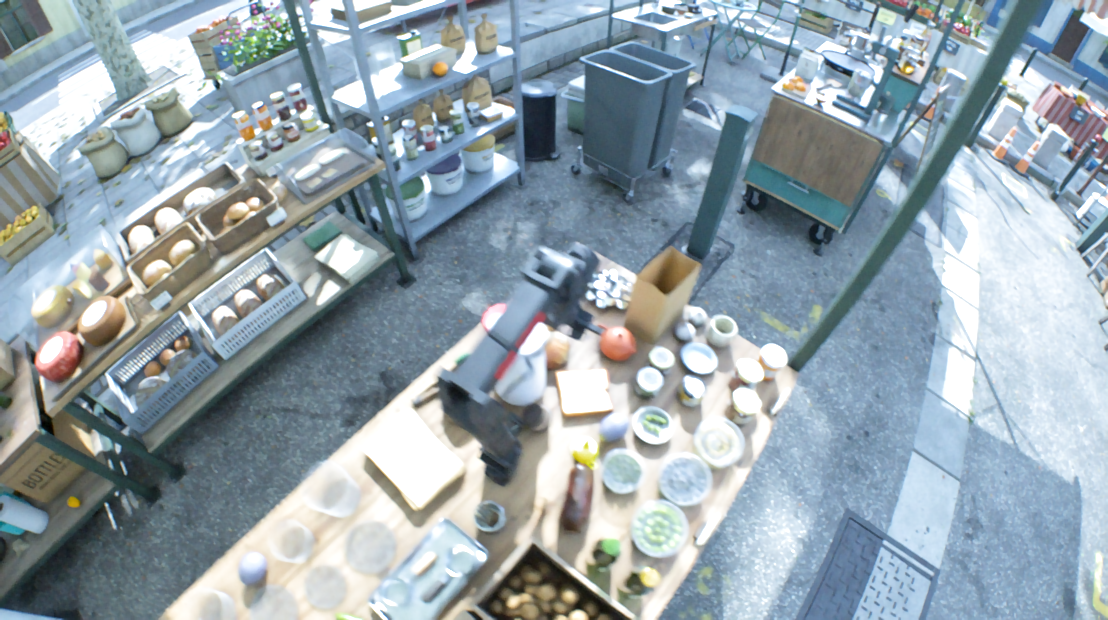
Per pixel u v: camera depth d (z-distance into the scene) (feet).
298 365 7.008
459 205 8.672
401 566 2.735
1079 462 5.399
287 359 7.076
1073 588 4.089
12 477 3.774
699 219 7.901
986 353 7.070
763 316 7.654
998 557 4.688
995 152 12.633
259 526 2.867
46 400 3.576
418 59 6.573
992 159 12.609
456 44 7.157
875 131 6.345
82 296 4.355
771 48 17.196
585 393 3.540
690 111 12.426
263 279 6.724
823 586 4.869
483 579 2.740
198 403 5.586
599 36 15.001
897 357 7.070
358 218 8.947
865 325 7.529
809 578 4.946
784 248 8.769
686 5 11.872
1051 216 10.550
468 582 2.724
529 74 13.455
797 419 6.407
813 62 7.179
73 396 3.731
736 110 6.184
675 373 3.726
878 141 6.258
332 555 2.786
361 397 6.673
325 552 2.795
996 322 7.576
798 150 7.376
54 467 4.315
